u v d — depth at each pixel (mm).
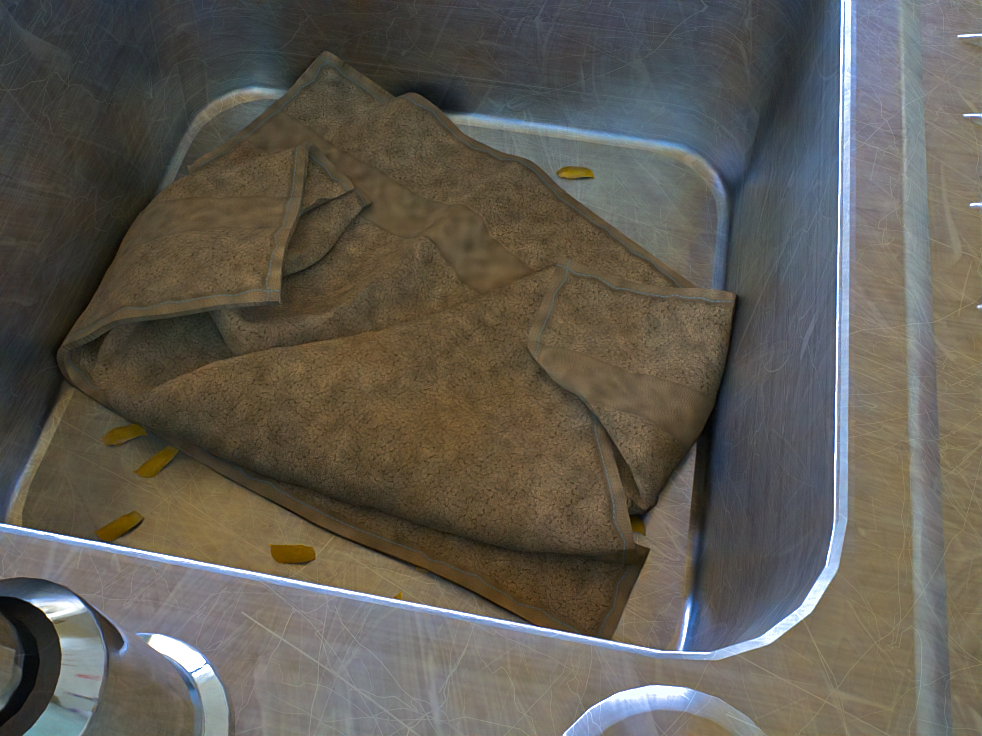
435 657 253
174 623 258
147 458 471
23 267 448
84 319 479
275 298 451
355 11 535
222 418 441
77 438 477
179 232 488
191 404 441
